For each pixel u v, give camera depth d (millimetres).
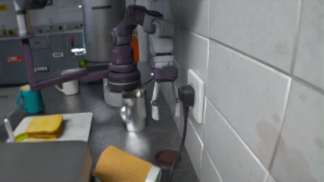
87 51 1098
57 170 226
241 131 261
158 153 545
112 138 634
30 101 764
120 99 816
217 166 347
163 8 761
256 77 220
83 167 246
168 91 792
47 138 597
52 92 990
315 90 141
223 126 317
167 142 611
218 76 326
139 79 856
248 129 243
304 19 143
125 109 657
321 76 132
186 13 471
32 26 3933
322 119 133
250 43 226
